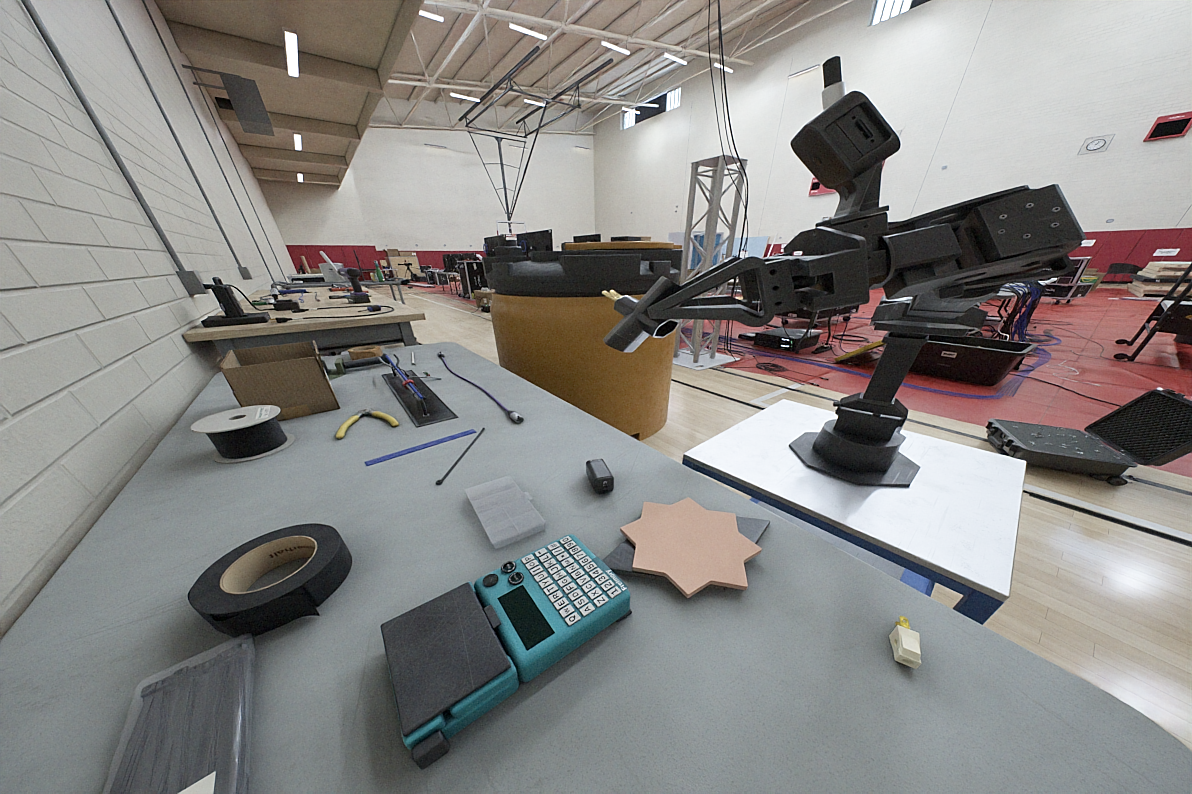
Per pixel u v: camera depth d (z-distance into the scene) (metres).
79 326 0.702
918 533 0.527
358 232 14.040
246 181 6.729
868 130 0.188
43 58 0.990
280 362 0.768
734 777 0.247
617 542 0.453
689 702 0.289
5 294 0.565
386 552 0.442
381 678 0.308
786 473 0.677
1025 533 1.243
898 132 13.499
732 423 2.091
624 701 0.290
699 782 0.245
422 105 19.715
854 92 0.182
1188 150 9.389
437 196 21.820
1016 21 10.773
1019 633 0.917
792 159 16.487
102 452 0.631
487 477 0.591
